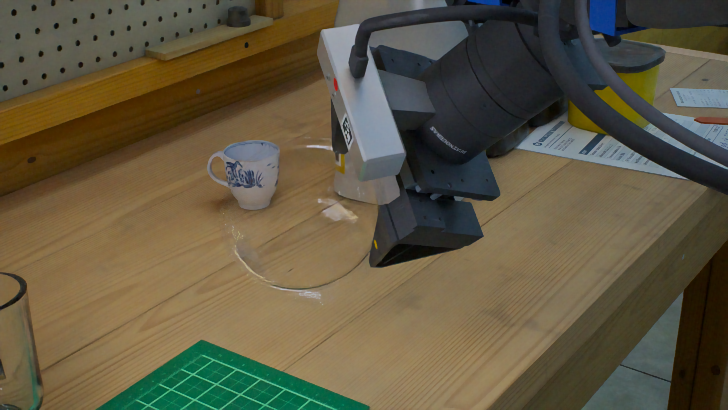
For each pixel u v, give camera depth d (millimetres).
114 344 878
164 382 821
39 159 1200
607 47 1339
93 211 1126
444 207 631
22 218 1111
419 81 604
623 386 2539
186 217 1108
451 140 605
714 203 1207
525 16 520
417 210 601
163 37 1246
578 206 1124
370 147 556
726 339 1669
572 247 1034
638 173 1206
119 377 833
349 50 581
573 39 575
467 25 639
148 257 1024
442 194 617
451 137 604
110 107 1271
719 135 1311
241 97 1470
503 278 977
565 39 550
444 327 897
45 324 909
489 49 574
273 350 867
